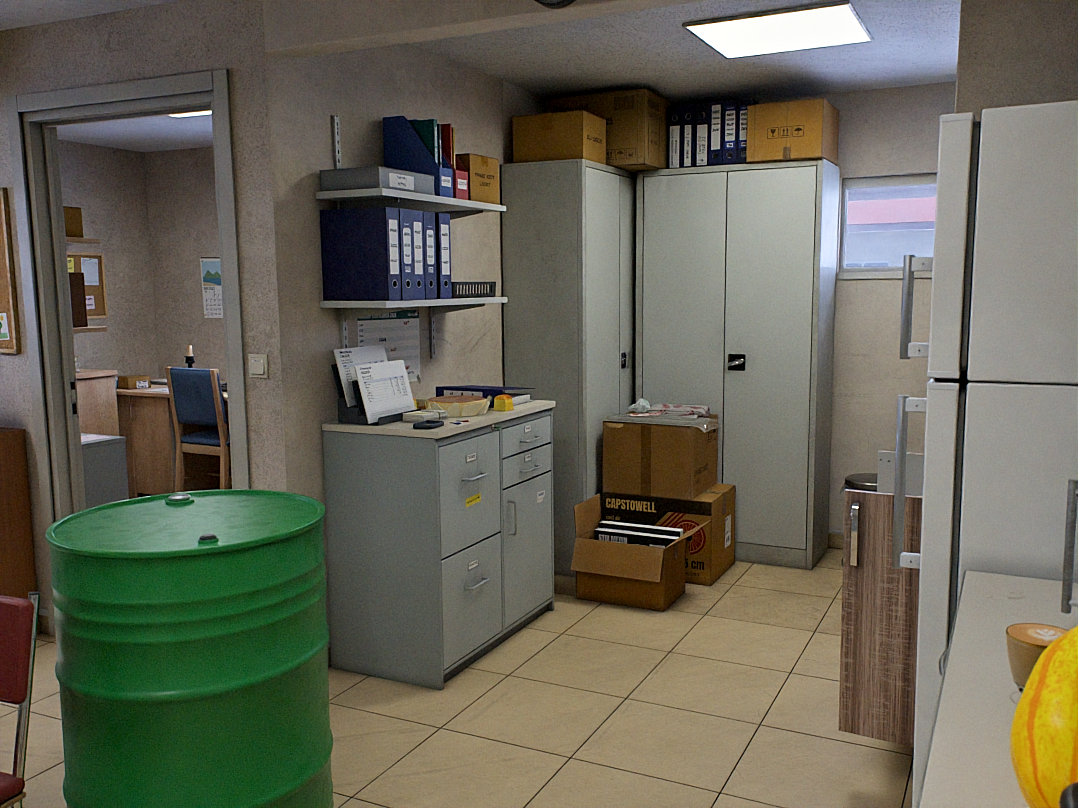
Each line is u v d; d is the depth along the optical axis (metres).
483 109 4.435
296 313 3.358
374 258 3.337
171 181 6.921
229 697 2.026
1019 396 1.681
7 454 3.840
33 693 3.425
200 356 7.005
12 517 3.873
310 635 2.186
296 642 2.137
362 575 3.483
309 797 2.209
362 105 3.635
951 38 3.915
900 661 2.657
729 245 4.745
